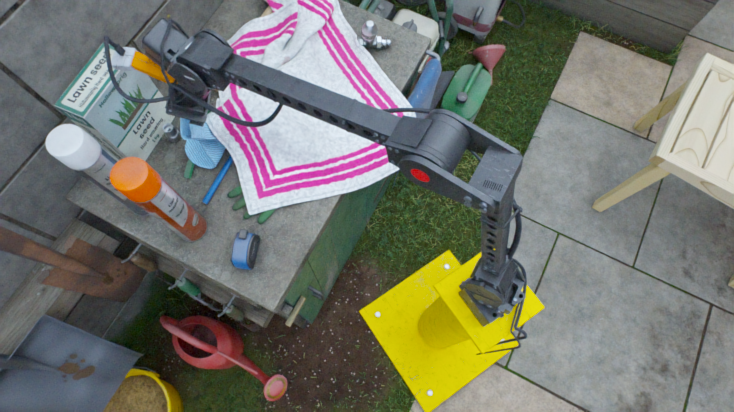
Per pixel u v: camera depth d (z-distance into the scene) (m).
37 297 1.047
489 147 0.578
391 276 1.771
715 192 1.447
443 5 2.224
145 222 1.036
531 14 2.210
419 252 1.787
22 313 1.035
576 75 2.092
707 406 1.628
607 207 1.814
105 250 1.123
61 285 1.021
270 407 1.609
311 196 1.057
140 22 1.031
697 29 2.184
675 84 2.080
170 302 1.729
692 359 1.680
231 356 1.506
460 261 1.792
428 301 1.724
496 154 0.571
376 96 1.151
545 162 1.942
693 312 1.737
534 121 2.010
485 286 0.841
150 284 1.588
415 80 1.351
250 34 1.166
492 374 1.653
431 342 1.578
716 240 1.833
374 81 1.166
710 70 1.587
